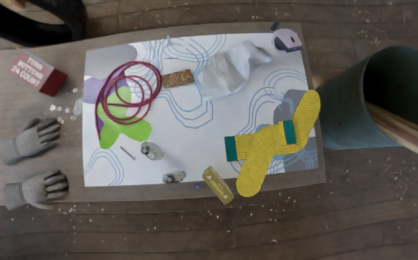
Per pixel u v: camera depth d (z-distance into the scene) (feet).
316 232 4.400
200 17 4.951
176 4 4.986
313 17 5.033
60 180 2.016
